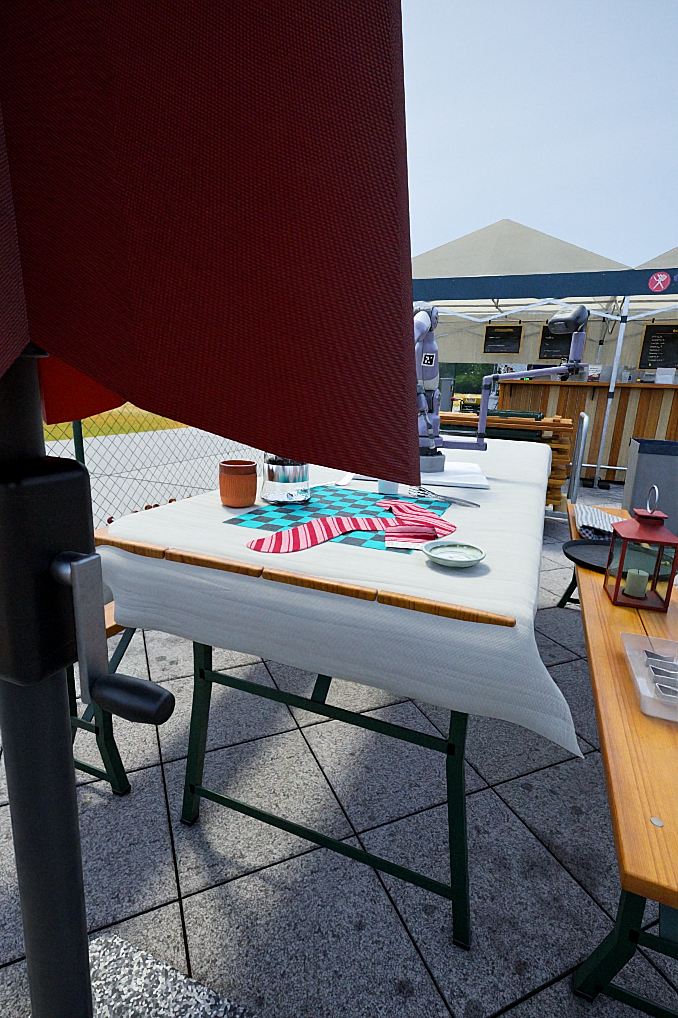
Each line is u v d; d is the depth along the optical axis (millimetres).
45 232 221
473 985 924
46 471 350
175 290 242
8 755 402
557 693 598
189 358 249
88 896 1049
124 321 238
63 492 361
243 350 256
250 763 1414
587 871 1147
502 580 716
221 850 1156
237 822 1228
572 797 1348
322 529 915
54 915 440
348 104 248
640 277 5129
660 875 623
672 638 1218
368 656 668
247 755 1443
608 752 825
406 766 1426
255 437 266
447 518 1053
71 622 382
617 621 1294
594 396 5798
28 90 211
